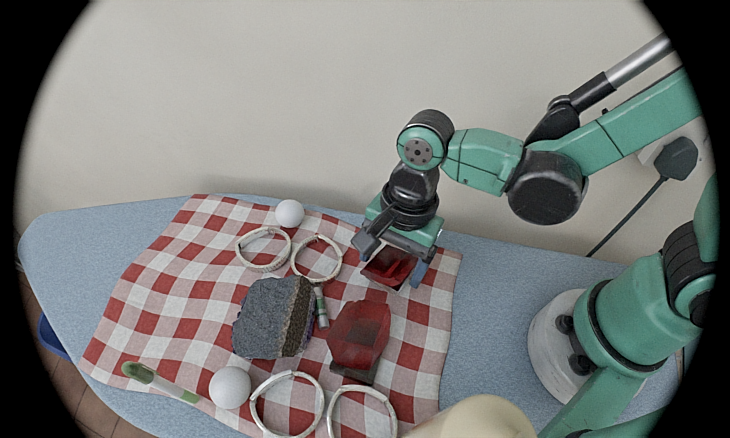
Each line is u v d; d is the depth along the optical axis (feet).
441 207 1.808
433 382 1.105
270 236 1.484
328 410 0.985
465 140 0.754
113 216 1.504
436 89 1.285
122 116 1.731
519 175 0.712
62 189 2.571
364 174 1.729
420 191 0.885
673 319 0.720
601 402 0.807
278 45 1.263
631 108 0.569
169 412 0.974
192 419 0.970
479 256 1.487
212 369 1.081
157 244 1.409
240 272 1.350
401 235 1.033
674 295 0.683
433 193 0.915
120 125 1.792
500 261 1.475
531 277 1.425
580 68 1.086
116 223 1.476
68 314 1.147
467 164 0.771
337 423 1.001
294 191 1.955
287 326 1.055
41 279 1.230
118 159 2.057
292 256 1.363
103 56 1.419
